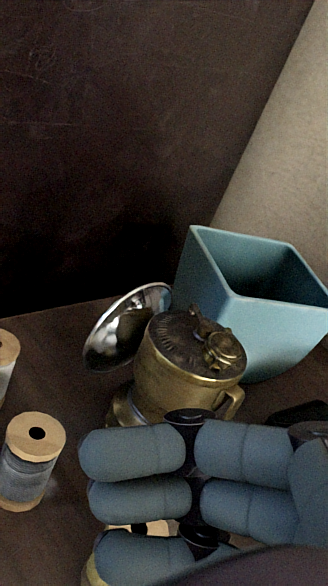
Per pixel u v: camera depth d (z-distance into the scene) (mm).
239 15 428
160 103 432
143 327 299
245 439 137
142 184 477
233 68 460
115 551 143
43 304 490
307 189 515
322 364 485
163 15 383
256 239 425
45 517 279
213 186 545
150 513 147
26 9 320
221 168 535
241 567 68
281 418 380
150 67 404
